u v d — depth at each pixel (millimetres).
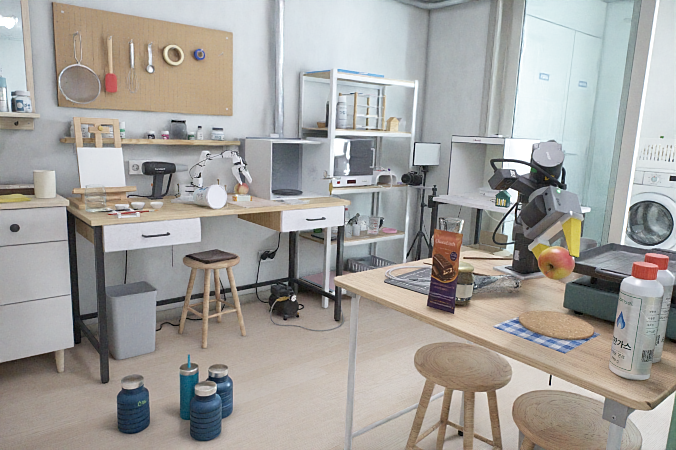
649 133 4233
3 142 2325
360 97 3641
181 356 2512
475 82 3680
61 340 2234
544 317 1186
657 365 981
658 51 4132
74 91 2458
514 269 1598
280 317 3082
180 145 2856
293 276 3423
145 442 1827
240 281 3256
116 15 2520
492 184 1003
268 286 3402
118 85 2580
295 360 2521
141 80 2647
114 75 2535
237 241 3193
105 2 2496
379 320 3102
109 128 2522
